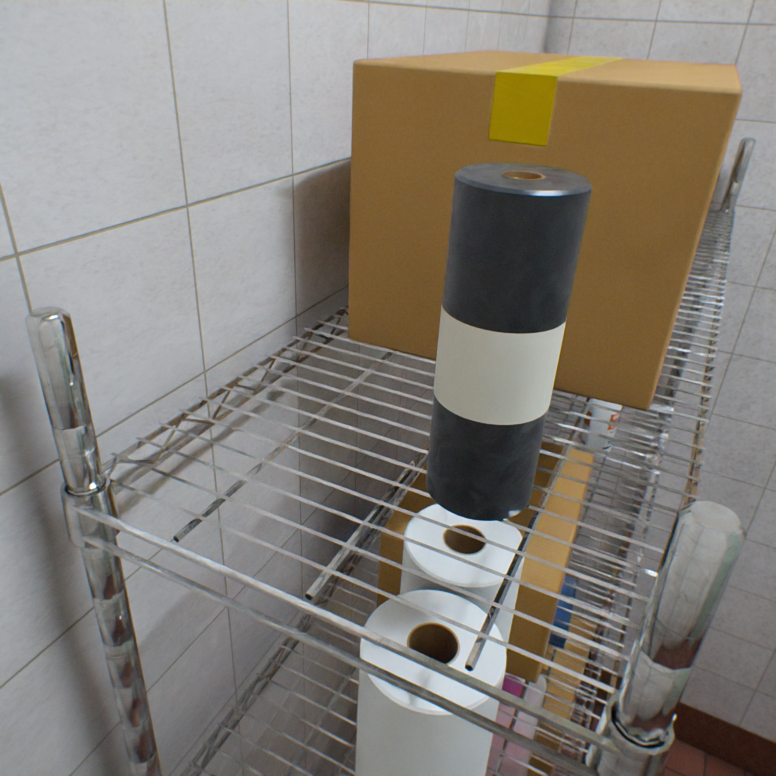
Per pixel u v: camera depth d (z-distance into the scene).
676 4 1.203
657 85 0.469
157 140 0.485
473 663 0.349
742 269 1.335
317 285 0.748
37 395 0.447
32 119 0.396
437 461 0.439
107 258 0.471
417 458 0.506
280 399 0.739
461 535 0.650
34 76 0.391
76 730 0.574
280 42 0.582
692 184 0.486
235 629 0.783
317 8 0.618
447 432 0.421
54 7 0.391
